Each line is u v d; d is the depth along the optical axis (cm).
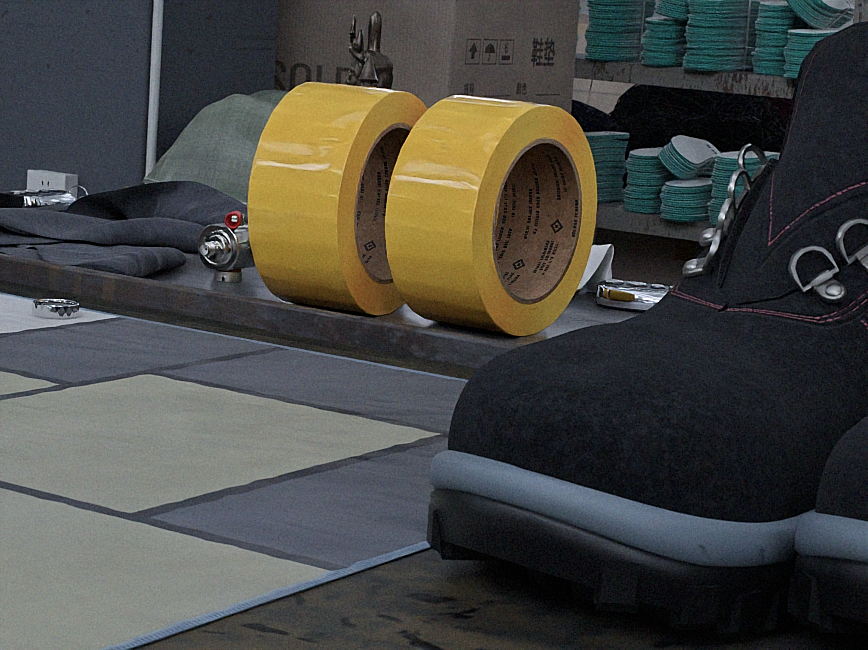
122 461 73.1
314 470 73.7
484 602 59.8
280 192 104.1
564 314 113.0
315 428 80.5
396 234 102.4
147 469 72.2
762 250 64.8
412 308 105.3
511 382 57.6
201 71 358.6
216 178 329.5
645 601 55.6
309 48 387.4
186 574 60.2
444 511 58.6
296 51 388.9
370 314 107.5
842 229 63.7
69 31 354.8
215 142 330.4
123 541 63.2
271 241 105.0
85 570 59.9
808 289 63.5
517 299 103.9
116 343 95.1
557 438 55.7
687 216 444.5
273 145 104.7
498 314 102.8
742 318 62.7
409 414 84.2
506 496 56.1
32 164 362.2
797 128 67.9
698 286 65.8
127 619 55.8
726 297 64.8
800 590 55.6
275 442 77.6
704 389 57.2
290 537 64.9
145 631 54.9
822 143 65.8
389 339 98.7
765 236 65.0
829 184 64.9
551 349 59.5
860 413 62.3
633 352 59.1
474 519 57.1
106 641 53.9
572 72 411.4
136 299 106.9
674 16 444.2
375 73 121.8
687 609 55.6
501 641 56.4
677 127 511.1
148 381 87.1
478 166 100.2
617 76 454.8
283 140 104.6
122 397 83.6
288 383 88.8
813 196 64.9
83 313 102.4
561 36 405.5
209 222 127.0
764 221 65.4
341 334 100.2
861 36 67.2
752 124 504.5
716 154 441.3
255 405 83.9
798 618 57.3
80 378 86.8
